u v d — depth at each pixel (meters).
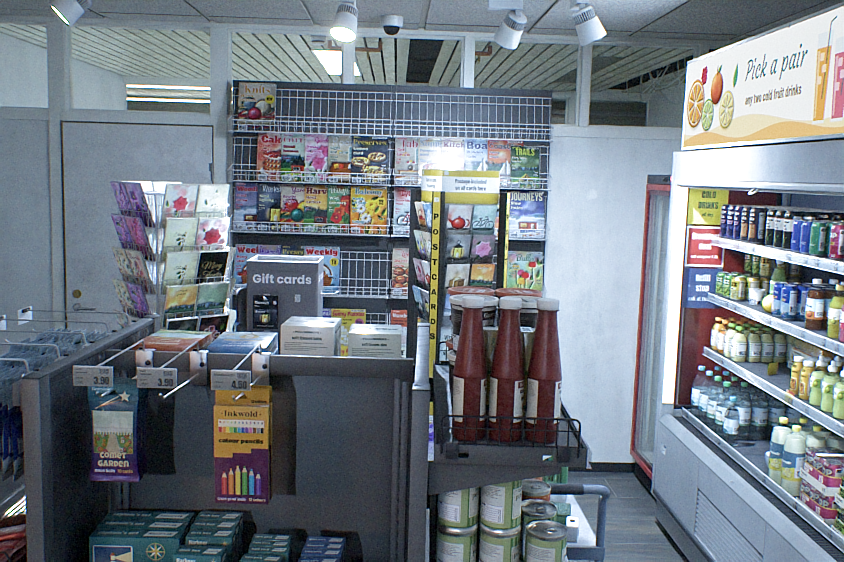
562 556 1.496
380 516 1.772
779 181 3.025
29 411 1.429
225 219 3.358
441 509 1.499
